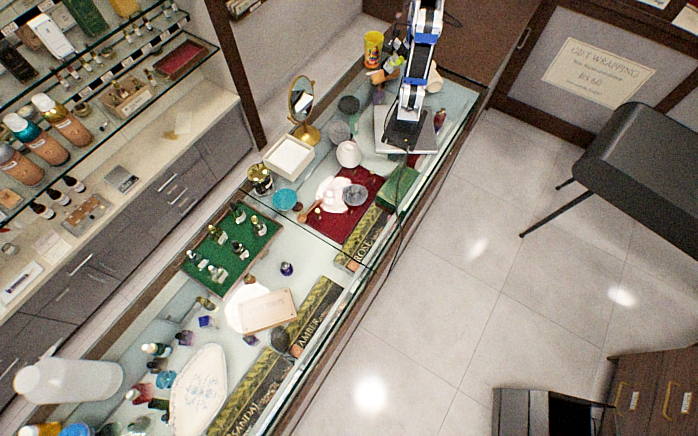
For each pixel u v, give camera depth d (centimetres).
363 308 143.6
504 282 188.1
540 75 209.6
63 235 141.7
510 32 153.1
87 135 125.2
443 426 155.7
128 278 185.5
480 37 150.9
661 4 149.1
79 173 151.8
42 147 113.4
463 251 196.3
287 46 236.1
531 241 199.9
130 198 151.4
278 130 235.7
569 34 183.2
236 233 103.7
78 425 75.6
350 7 281.1
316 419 156.2
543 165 225.9
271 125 237.7
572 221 206.6
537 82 214.1
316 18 248.4
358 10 293.8
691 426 106.6
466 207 209.9
